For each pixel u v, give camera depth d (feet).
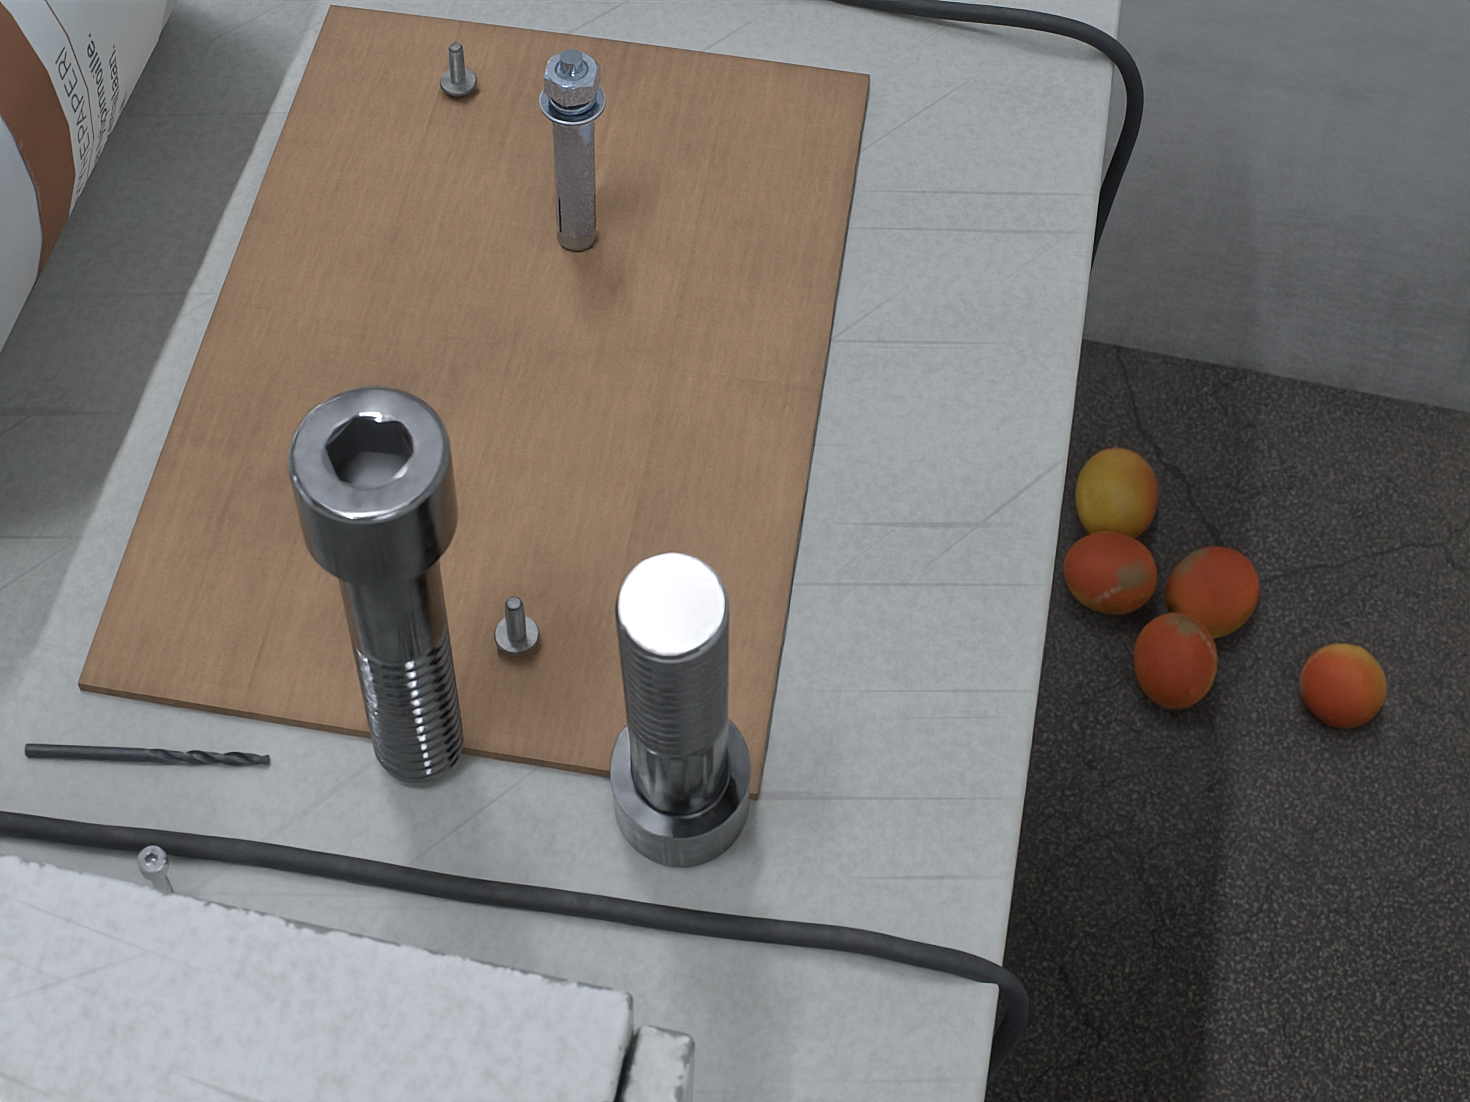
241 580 2.159
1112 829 5.935
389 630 1.818
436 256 2.413
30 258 2.098
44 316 2.361
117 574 2.157
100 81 2.174
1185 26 5.860
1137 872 5.863
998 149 2.562
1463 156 6.010
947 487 2.277
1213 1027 5.614
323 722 2.072
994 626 2.181
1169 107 6.099
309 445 1.691
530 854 2.017
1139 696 6.180
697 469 2.260
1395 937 5.778
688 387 2.321
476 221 2.445
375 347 2.335
